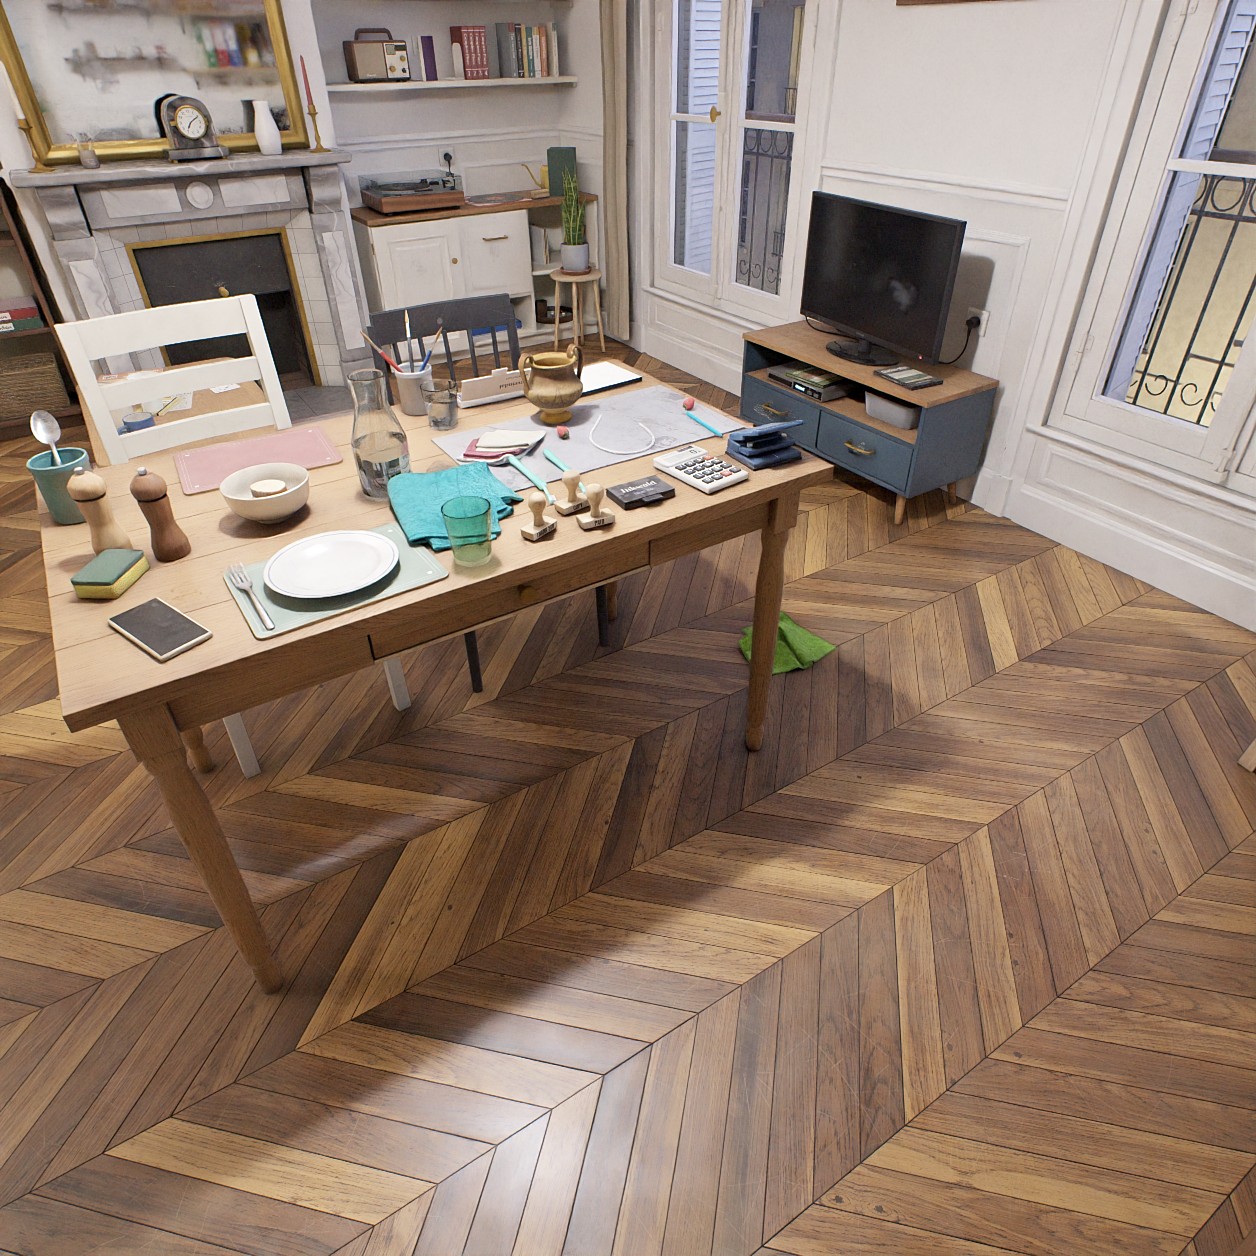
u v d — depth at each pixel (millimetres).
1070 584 2601
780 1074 1384
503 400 1890
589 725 2095
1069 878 1696
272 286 3904
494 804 1882
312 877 1723
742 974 1532
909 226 2636
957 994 1495
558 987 1516
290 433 1732
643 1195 1242
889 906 1648
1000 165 2582
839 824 1821
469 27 3942
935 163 2765
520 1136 1310
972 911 1636
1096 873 1706
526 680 2246
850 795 1890
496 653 2347
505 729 2087
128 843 1804
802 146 3252
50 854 1783
